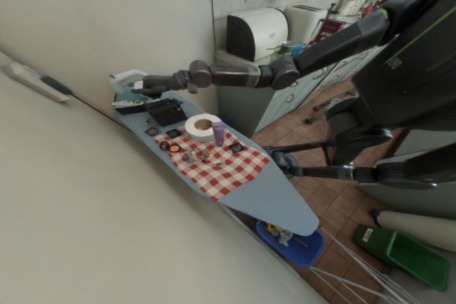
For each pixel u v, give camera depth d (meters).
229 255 0.316
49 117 0.252
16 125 0.172
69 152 0.205
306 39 0.725
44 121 0.228
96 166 0.226
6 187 0.106
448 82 0.185
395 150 1.351
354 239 0.965
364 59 1.727
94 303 0.087
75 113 0.379
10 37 0.358
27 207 0.105
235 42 0.678
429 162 0.250
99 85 0.567
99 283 0.098
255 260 0.437
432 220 0.792
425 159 0.260
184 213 0.335
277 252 0.927
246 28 0.591
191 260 0.197
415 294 0.738
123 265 0.121
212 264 0.229
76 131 0.285
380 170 0.363
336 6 1.143
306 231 0.325
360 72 0.331
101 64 0.516
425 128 0.252
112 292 0.099
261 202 0.361
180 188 0.529
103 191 0.186
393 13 0.254
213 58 0.810
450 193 0.727
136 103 0.498
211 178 0.395
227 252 0.323
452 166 0.217
